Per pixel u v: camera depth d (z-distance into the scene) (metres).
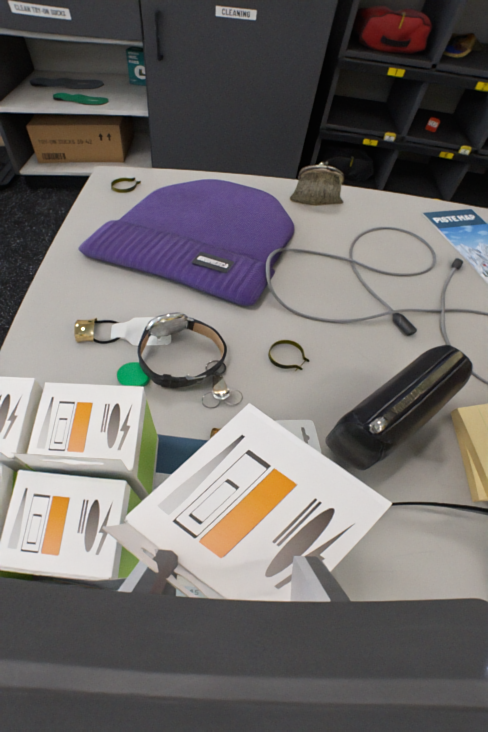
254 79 1.202
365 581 0.317
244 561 0.131
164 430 0.378
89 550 0.213
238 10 1.023
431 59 1.181
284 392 0.409
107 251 0.465
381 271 0.508
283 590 0.128
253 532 0.135
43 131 1.478
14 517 0.218
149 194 0.538
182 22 1.055
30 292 0.452
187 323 0.445
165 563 0.114
